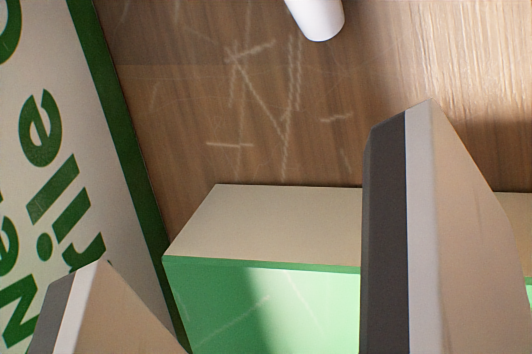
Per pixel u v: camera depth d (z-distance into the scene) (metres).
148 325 0.160
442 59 0.252
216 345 0.281
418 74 0.256
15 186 0.258
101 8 0.281
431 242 0.122
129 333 0.155
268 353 0.276
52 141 0.268
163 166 0.297
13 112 0.257
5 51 0.255
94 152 0.280
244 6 0.265
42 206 0.266
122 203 0.290
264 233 0.271
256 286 0.267
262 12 0.263
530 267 0.240
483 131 0.256
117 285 0.157
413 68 0.255
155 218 0.302
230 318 0.275
